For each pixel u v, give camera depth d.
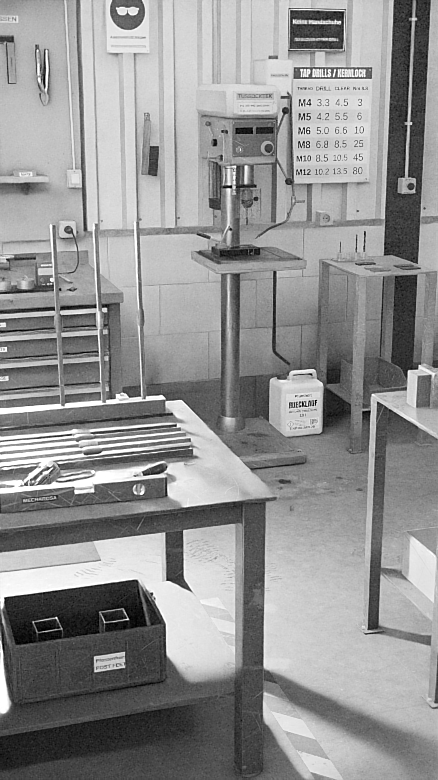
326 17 5.343
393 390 5.362
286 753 2.985
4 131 5.011
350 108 5.500
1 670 2.983
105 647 2.845
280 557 4.187
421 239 5.810
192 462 2.900
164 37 5.140
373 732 3.080
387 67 5.507
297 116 5.428
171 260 5.429
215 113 4.965
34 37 4.944
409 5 5.450
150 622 3.016
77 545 4.277
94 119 5.142
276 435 5.395
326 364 5.655
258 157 4.884
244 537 2.697
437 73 5.630
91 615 3.121
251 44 5.300
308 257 5.644
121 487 2.631
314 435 5.585
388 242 5.754
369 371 5.684
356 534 4.395
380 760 2.955
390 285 5.647
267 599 3.855
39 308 4.545
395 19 5.447
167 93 5.212
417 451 5.352
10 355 4.560
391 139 5.608
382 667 3.416
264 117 4.846
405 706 3.206
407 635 3.609
